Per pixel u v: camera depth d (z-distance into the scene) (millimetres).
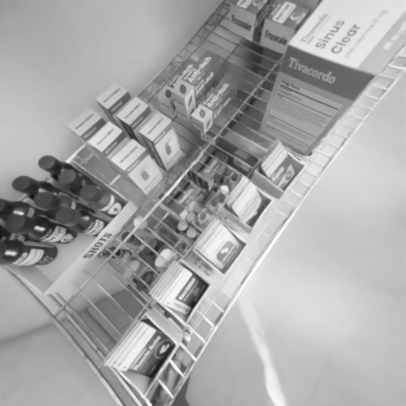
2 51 289
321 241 1310
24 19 289
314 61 254
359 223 1329
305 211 1381
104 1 341
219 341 1180
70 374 681
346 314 1178
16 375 592
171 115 606
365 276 1231
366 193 1388
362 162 1461
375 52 239
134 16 384
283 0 435
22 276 305
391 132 1513
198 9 488
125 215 344
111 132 302
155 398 308
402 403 1067
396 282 1213
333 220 1347
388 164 1440
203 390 1122
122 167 281
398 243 1277
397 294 1195
